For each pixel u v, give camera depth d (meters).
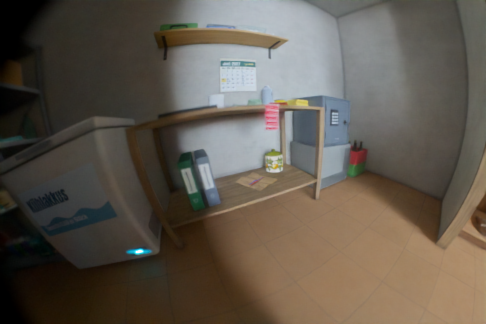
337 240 0.749
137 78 0.491
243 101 1.044
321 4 0.754
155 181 0.868
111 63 0.288
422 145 1.011
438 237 0.541
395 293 0.357
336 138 1.212
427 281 0.334
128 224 0.410
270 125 0.708
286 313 0.375
